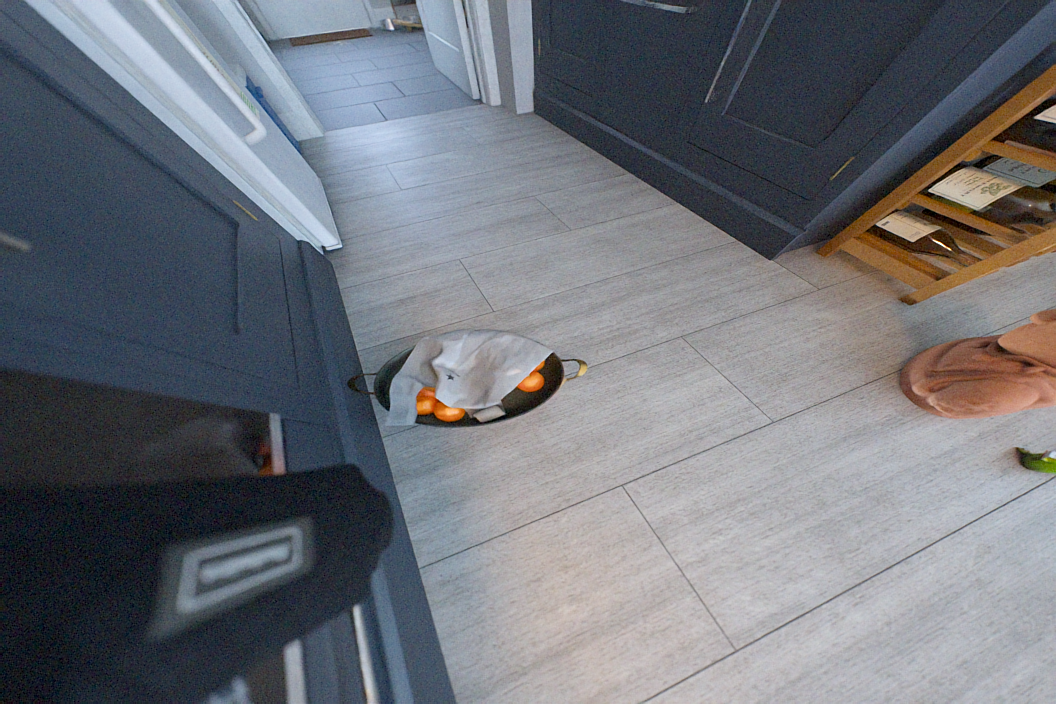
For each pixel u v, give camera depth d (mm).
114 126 409
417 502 526
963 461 527
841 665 396
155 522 143
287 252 697
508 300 787
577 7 989
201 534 152
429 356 619
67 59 394
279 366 454
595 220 969
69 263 275
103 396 230
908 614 421
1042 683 380
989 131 517
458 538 493
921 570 447
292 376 470
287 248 709
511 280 829
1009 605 422
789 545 470
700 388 625
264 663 232
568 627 427
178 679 127
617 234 924
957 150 554
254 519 179
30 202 273
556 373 629
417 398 577
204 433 285
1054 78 449
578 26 1024
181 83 495
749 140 741
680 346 685
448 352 600
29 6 383
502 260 877
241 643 152
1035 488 500
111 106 422
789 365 647
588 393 629
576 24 1027
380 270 874
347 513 250
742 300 755
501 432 590
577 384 642
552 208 1017
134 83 477
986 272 597
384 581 390
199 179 526
